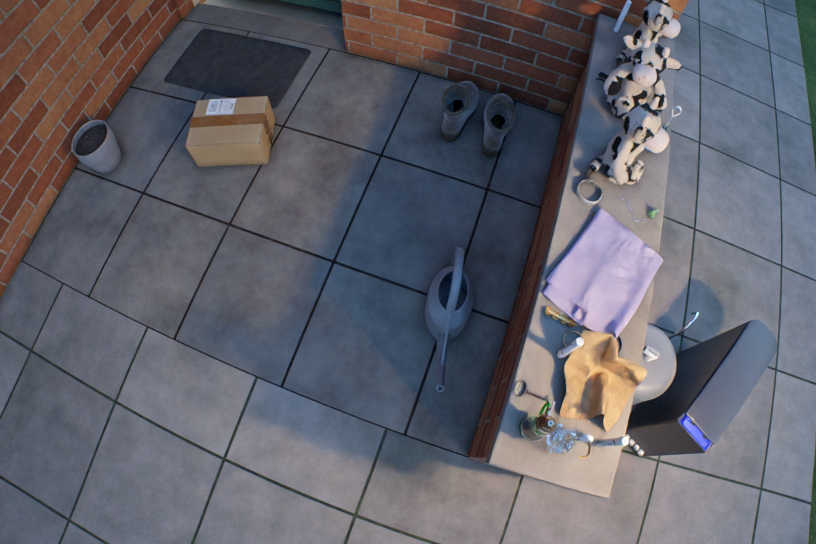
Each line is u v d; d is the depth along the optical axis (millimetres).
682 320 1673
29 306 1614
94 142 1718
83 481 1399
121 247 1715
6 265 1608
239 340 1607
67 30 1533
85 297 1638
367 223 1775
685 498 1441
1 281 1601
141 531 1355
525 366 1039
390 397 1556
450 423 1531
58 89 1602
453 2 1649
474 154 1895
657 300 1699
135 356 1569
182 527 1372
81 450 1437
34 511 1347
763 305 1701
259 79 2008
